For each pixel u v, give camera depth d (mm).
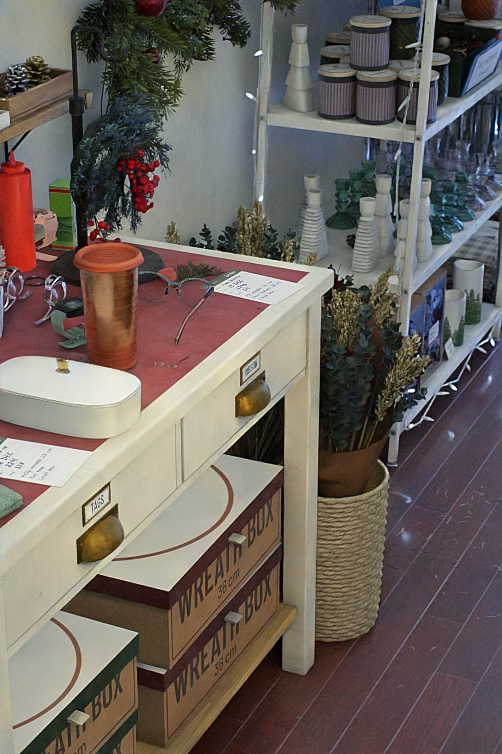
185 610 2370
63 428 2016
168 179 3180
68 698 2105
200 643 2450
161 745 2408
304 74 3344
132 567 2353
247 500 2536
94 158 2403
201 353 2252
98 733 2196
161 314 2382
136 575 2333
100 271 2114
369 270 3426
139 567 2353
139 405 2051
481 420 3740
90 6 2794
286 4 3054
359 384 2681
